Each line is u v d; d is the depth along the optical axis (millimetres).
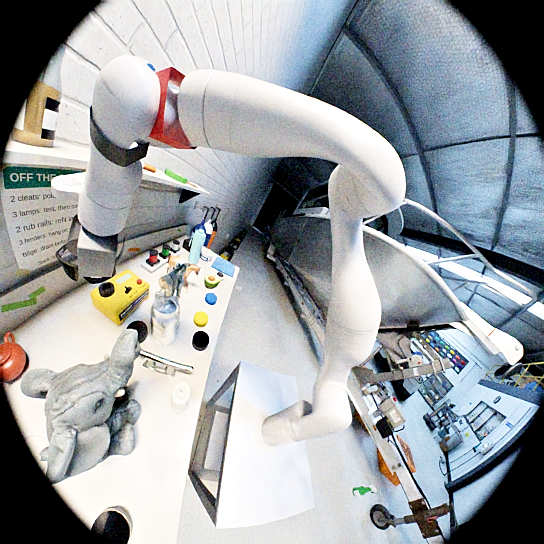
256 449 219
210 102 56
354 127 73
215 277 690
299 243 2519
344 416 153
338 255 172
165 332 272
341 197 149
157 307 250
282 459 217
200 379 297
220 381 936
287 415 240
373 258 1184
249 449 212
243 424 265
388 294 1123
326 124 71
